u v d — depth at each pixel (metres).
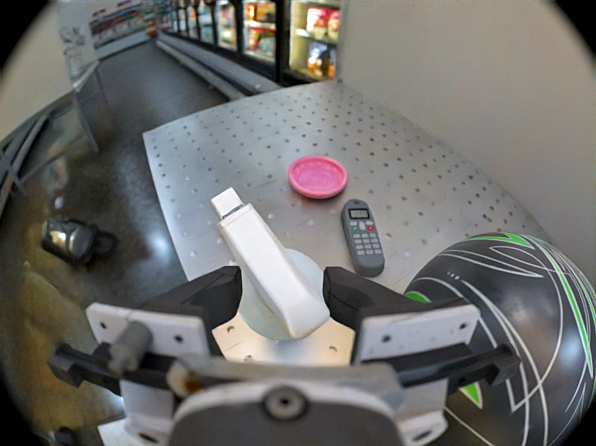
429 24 0.510
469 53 0.468
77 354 0.058
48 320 0.899
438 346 0.071
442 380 0.063
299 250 0.431
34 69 0.889
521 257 0.145
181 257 0.410
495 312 0.129
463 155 0.655
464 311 0.069
